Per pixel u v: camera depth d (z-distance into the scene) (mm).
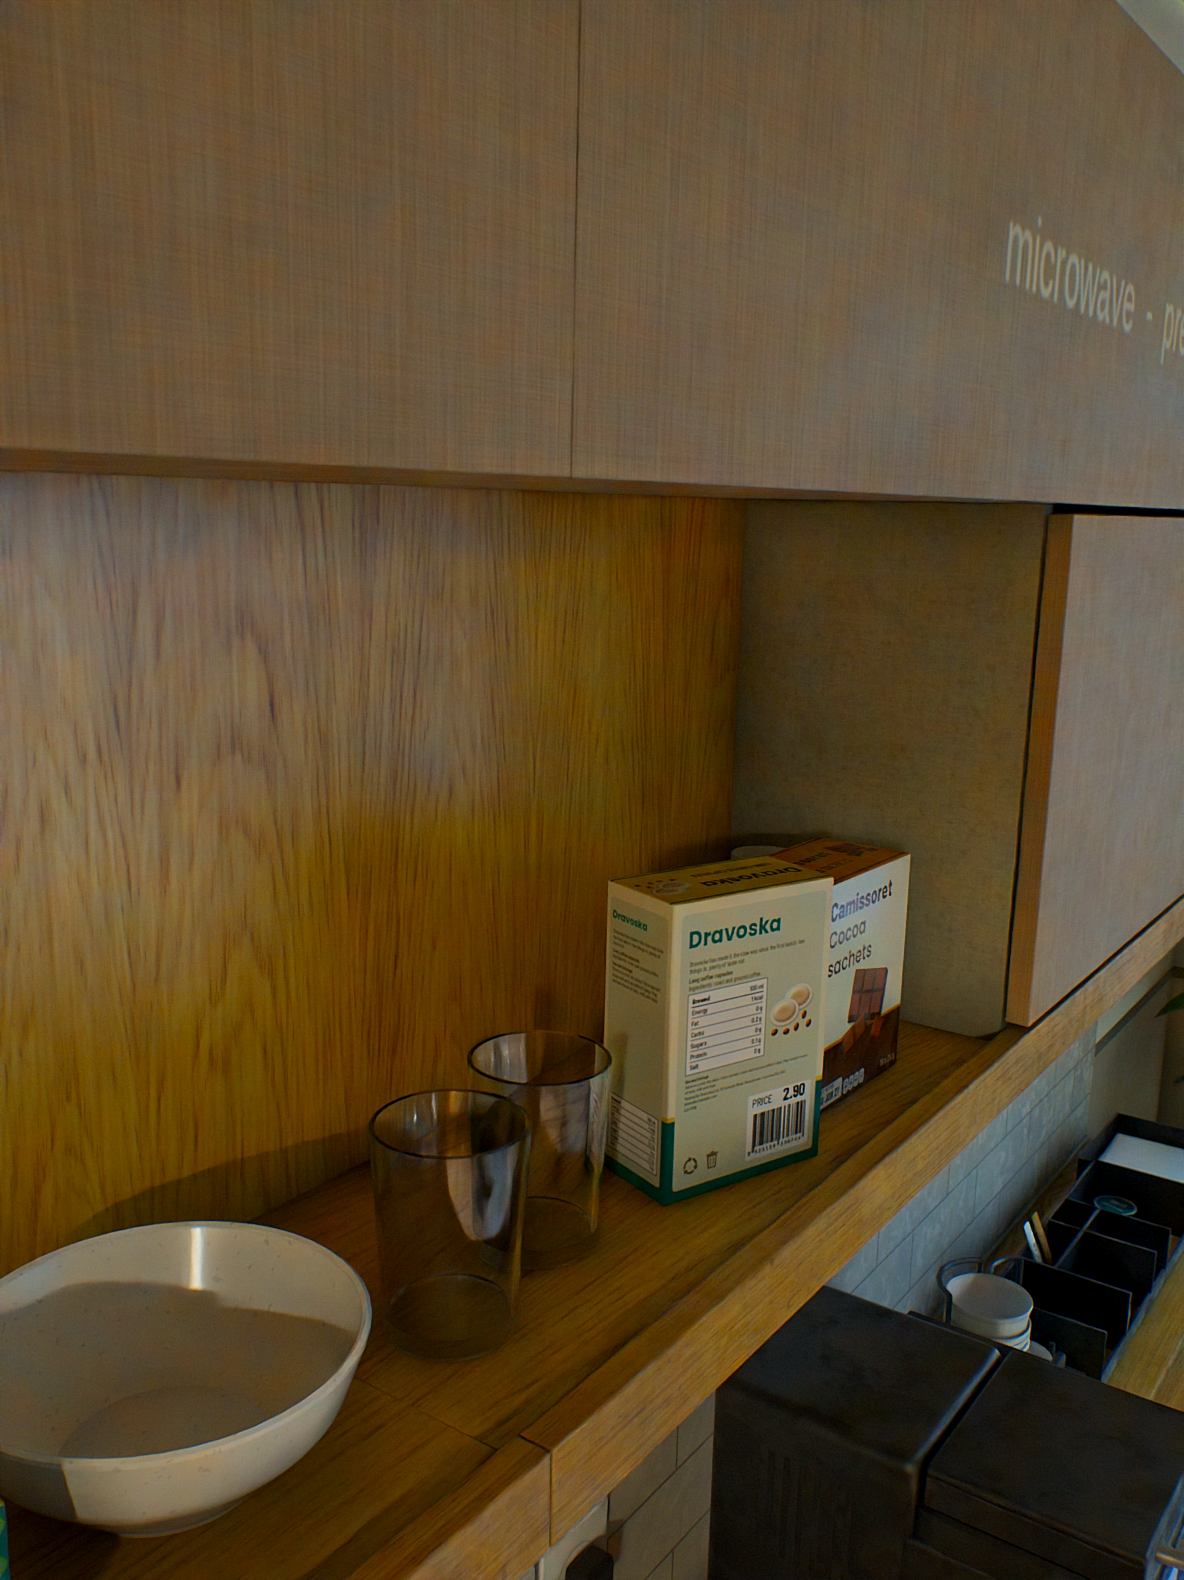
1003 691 965
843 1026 887
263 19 343
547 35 429
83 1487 463
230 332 347
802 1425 973
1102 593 996
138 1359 588
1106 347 927
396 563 760
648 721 989
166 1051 676
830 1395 992
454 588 802
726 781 1093
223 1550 504
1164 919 1303
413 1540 494
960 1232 1703
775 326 567
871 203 621
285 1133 749
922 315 682
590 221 459
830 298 602
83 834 621
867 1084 929
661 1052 746
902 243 653
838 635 1030
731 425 549
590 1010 978
